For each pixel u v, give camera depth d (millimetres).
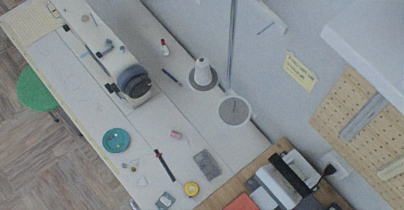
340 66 676
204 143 1269
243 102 1080
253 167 1099
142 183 1224
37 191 1974
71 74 1351
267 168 783
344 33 332
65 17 1121
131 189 1224
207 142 1271
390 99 329
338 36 332
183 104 1313
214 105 1311
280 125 1118
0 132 2074
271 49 848
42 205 1952
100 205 1949
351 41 330
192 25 1173
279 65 868
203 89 1093
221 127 1286
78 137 2062
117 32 1402
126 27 1408
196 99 1318
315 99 834
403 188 745
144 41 1389
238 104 1078
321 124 854
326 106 780
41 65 1363
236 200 985
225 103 1079
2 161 2024
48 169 2009
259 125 1282
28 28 1409
